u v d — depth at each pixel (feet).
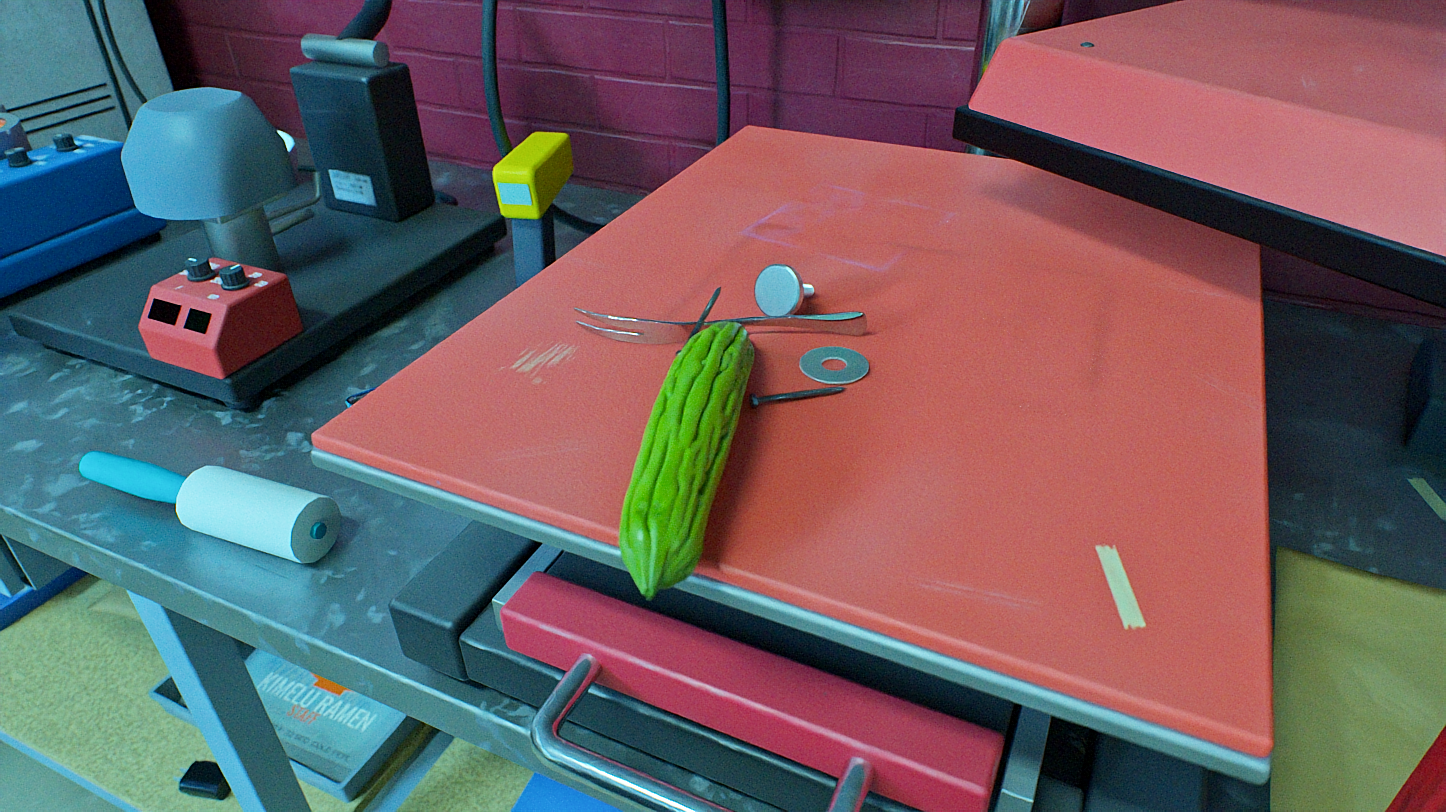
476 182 4.115
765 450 1.355
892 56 3.210
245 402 2.644
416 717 1.890
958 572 1.142
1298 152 1.507
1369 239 1.409
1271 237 1.528
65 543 2.228
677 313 1.707
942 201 2.136
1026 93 1.882
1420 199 1.378
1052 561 1.155
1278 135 1.532
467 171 4.233
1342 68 1.706
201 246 3.265
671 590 1.619
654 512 1.090
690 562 1.099
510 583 1.657
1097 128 1.760
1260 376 1.500
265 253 3.011
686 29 3.484
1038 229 1.996
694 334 1.571
